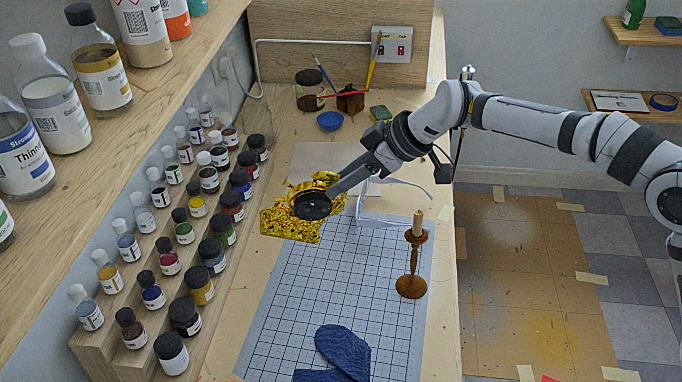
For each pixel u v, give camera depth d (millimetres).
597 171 2427
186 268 910
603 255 2168
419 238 871
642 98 2074
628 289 2032
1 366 421
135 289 836
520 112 592
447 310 932
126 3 709
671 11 1930
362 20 1418
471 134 2391
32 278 472
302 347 882
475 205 2419
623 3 1935
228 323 927
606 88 2158
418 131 699
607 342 1855
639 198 2425
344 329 900
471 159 2481
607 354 1819
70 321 787
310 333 902
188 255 933
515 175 2487
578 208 2386
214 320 908
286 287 981
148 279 801
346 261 1025
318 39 1471
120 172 586
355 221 1109
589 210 2375
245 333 910
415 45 1443
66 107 581
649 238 2232
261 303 954
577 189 2487
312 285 982
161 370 812
